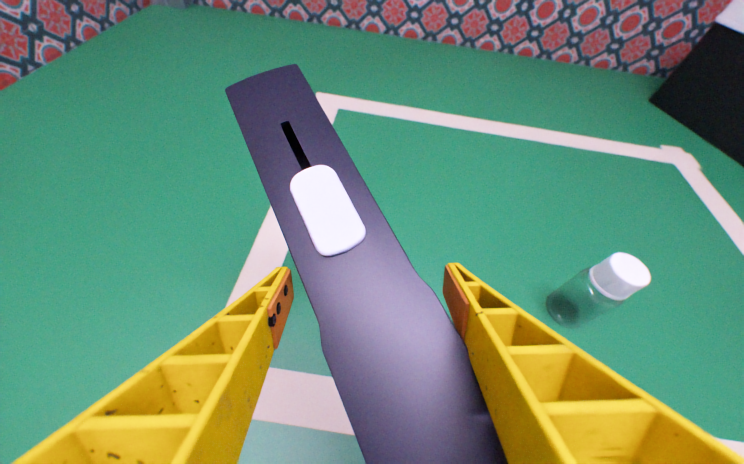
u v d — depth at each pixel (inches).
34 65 19.22
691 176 19.12
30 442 8.46
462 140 19.14
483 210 15.59
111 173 14.71
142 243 12.57
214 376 2.69
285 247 13.09
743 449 10.05
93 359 9.84
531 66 26.93
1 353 9.70
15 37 18.05
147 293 11.32
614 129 21.73
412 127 19.48
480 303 3.83
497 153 18.66
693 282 14.08
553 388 2.86
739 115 20.13
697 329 12.61
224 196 14.51
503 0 25.10
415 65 24.87
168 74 20.51
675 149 20.87
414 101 21.44
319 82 21.77
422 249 13.74
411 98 21.64
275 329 3.56
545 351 2.70
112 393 2.32
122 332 10.42
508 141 19.56
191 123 17.59
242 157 16.27
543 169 18.14
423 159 17.63
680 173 19.23
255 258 12.63
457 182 16.70
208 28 25.36
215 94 19.61
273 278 4.09
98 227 12.83
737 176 19.63
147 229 13.00
